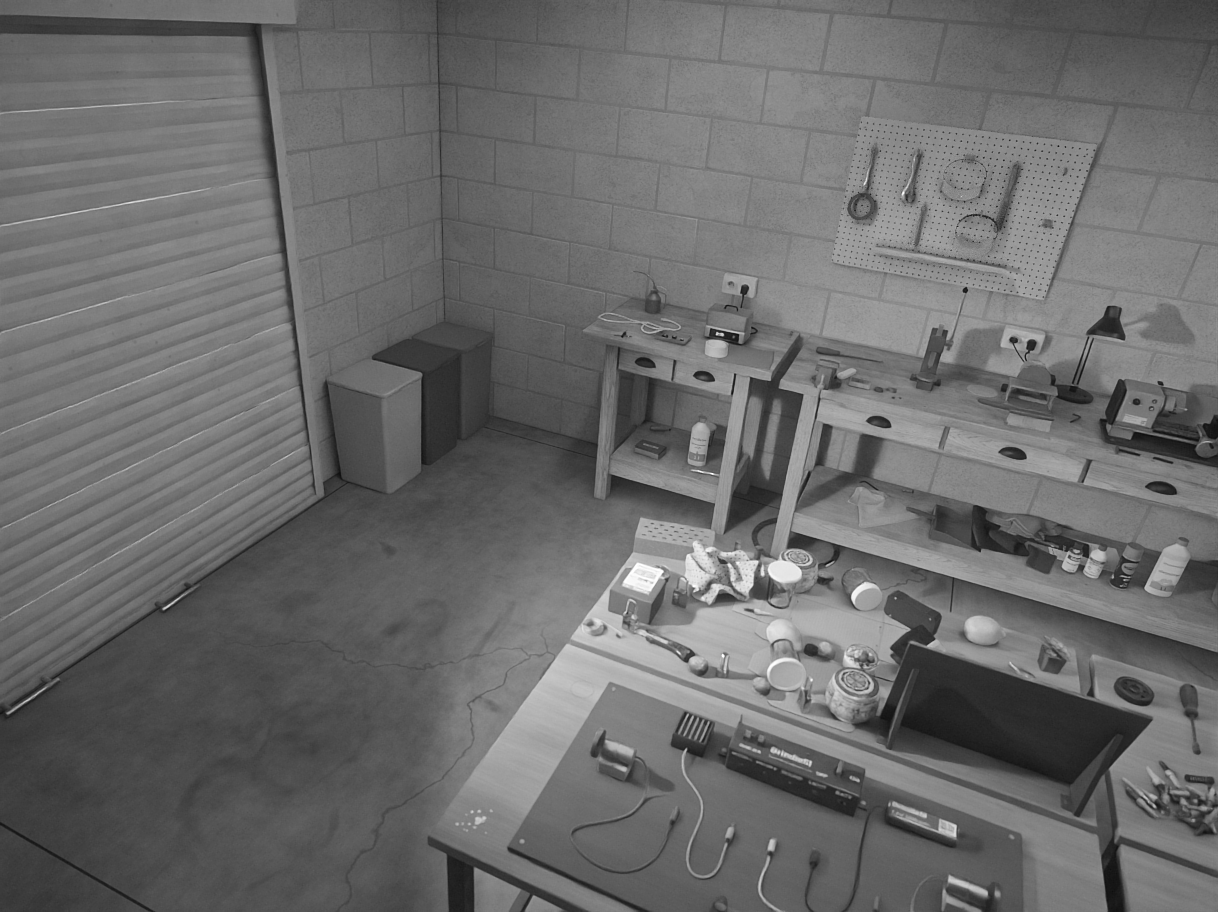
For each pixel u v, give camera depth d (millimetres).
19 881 2190
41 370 2565
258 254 3261
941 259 3409
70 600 2839
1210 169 3025
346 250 3795
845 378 3427
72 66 2436
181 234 2912
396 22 3711
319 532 3700
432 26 3953
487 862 1482
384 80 3737
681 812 1592
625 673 1934
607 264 4160
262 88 3093
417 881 2277
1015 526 3665
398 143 3942
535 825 1542
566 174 4044
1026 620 3531
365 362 4039
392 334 4291
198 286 3023
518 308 4486
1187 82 2946
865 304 3732
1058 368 3521
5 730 2617
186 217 2916
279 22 2870
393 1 3659
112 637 3018
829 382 3208
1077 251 3307
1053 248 3315
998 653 2102
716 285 3977
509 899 2251
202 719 2716
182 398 3075
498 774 1652
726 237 3857
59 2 2191
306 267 3584
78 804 2405
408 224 4179
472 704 2865
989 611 3567
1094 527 3745
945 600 3613
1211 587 3409
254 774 2543
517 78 3934
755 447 4171
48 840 2299
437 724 2774
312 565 3485
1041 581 3357
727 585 2242
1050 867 1562
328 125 3487
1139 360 3385
